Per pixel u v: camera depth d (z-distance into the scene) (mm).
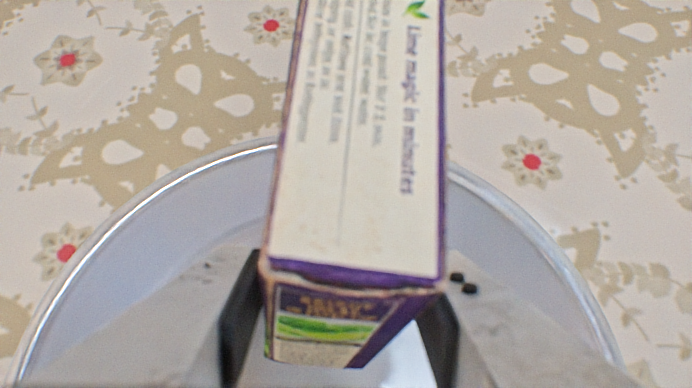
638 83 315
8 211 286
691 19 335
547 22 335
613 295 263
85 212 285
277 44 330
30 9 344
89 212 285
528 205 284
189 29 336
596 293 264
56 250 276
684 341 254
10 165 297
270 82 319
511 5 341
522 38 330
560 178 290
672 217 280
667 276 267
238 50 329
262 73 321
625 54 324
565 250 273
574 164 294
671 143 298
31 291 268
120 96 316
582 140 300
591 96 312
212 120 308
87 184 292
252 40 332
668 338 255
